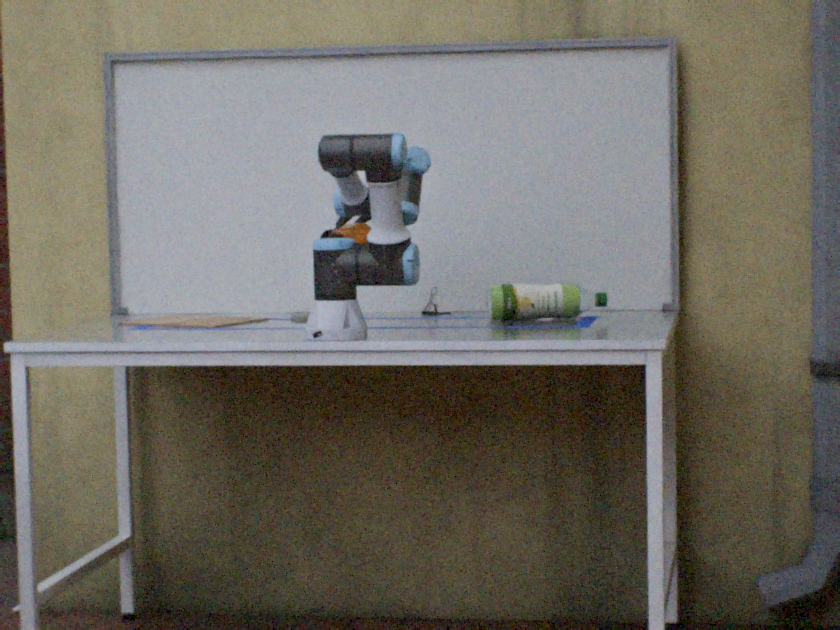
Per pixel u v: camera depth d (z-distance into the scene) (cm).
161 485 509.0
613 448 489.2
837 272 464.6
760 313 480.6
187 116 494.7
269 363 420.9
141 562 511.6
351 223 490.4
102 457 511.0
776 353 480.8
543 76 480.0
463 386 494.1
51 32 504.0
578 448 490.6
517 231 484.0
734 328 482.0
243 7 495.4
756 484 484.2
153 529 510.4
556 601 494.6
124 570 502.7
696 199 480.9
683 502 487.4
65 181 506.6
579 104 479.2
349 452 500.2
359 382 498.3
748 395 482.7
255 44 495.6
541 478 492.7
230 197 494.7
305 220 492.1
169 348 423.1
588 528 491.8
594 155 479.6
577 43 476.5
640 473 488.6
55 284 509.3
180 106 494.8
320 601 504.6
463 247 486.5
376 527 500.7
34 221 508.8
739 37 476.1
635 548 490.3
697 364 484.1
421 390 495.9
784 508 483.5
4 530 615.7
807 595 472.4
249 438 504.2
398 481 498.8
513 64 480.9
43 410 512.6
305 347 418.4
